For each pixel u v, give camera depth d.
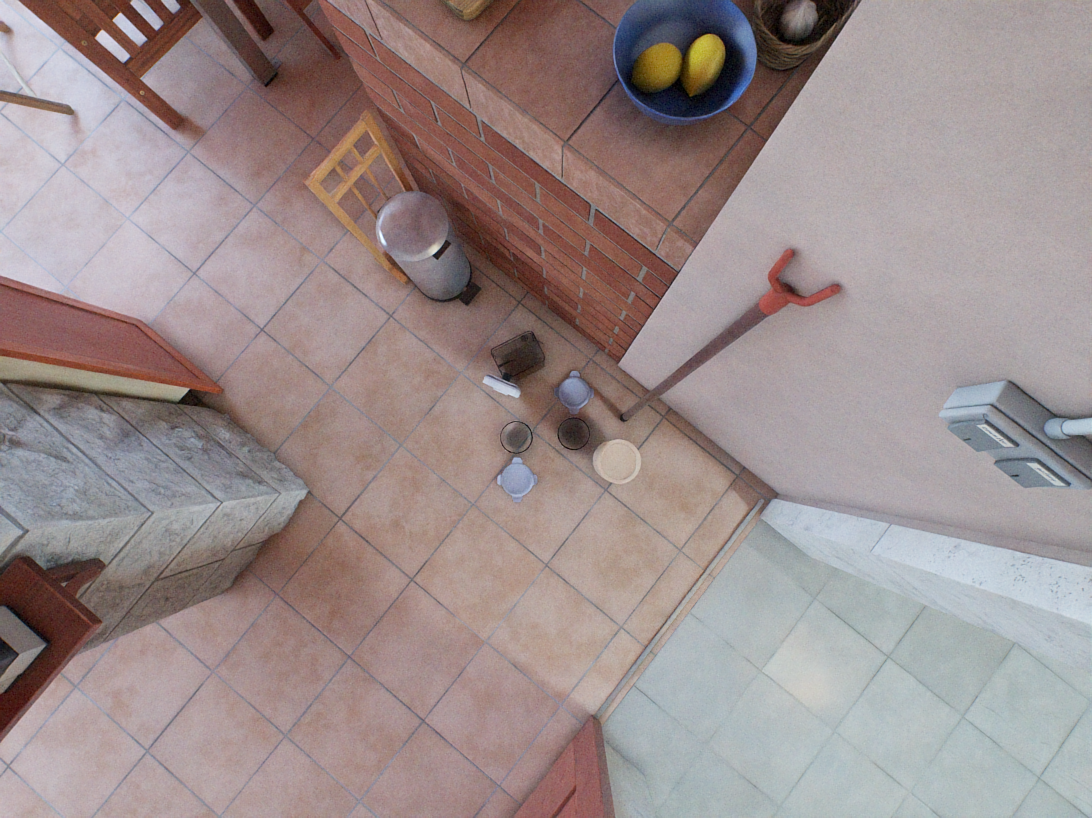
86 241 1.813
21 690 0.799
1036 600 0.727
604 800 1.259
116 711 1.677
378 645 1.693
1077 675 1.679
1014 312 0.465
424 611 1.702
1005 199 0.385
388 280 1.798
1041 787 1.650
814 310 0.678
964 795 1.649
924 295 0.522
